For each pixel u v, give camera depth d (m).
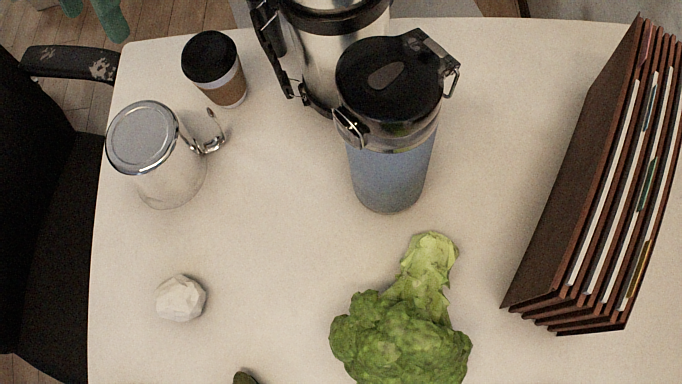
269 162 0.611
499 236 0.560
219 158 0.618
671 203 0.548
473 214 0.570
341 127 0.367
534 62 0.622
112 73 0.719
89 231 0.870
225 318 0.558
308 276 0.565
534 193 0.571
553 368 0.507
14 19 1.715
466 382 0.514
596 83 0.556
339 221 0.582
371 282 0.557
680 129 0.394
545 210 0.547
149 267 0.584
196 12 1.595
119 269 0.586
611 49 0.620
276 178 0.604
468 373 0.517
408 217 0.576
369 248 0.569
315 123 0.621
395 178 0.445
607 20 0.887
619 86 0.419
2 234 0.749
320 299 0.556
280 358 0.539
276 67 0.521
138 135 0.521
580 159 0.473
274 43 0.620
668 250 0.531
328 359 0.535
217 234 0.589
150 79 0.665
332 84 0.525
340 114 0.360
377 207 0.545
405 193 0.499
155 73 0.667
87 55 0.724
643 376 0.488
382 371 0.408
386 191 0.482
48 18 1.682
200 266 0.579
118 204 0.612
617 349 0.504
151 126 0.524
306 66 0.516
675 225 0.539
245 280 0.570
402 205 0.539
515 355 0.517
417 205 0.579
